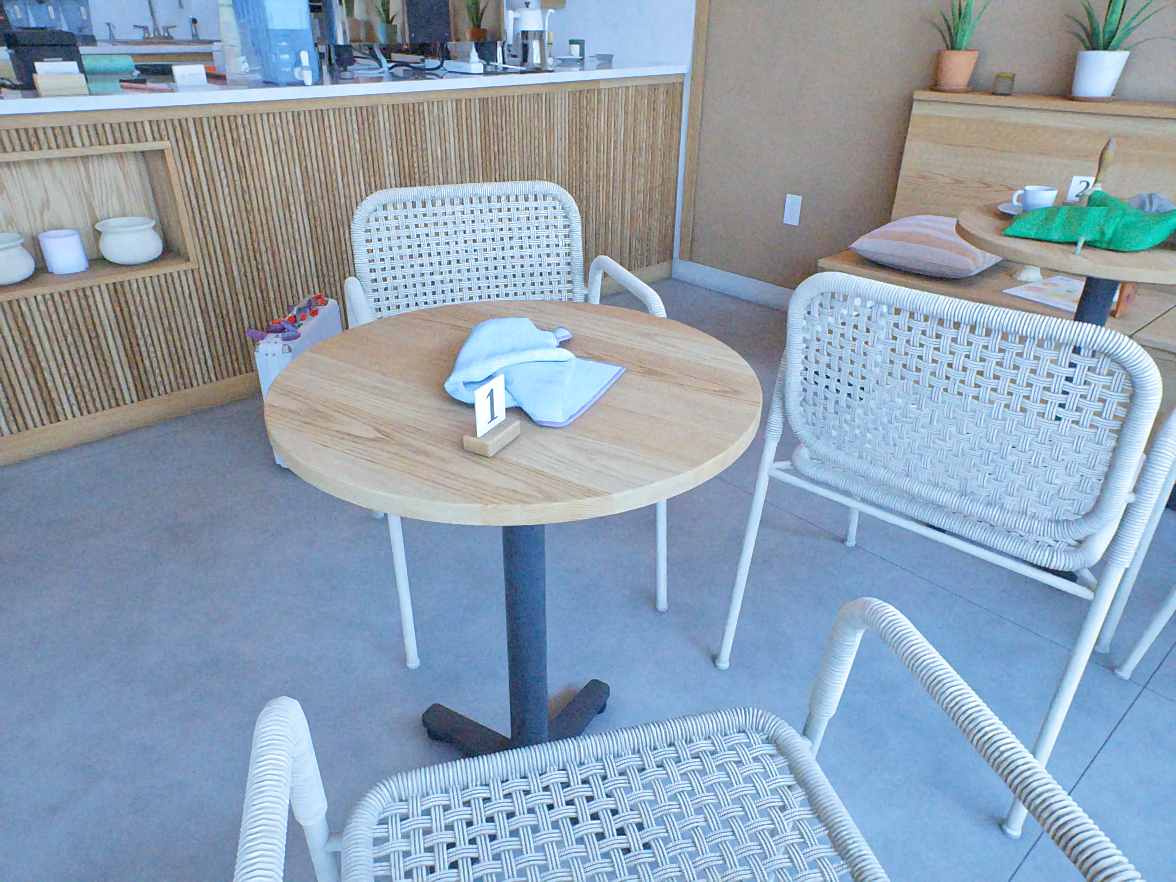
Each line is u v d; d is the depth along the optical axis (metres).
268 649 1.657
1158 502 1.462
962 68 2.587
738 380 1.016
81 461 2.320
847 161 3.083
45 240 2.260
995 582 1.869
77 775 1.393
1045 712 1.531
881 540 2.009
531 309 1.245
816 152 3.165
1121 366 1.013
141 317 2.391
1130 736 1.486
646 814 0.828
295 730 0.691
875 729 1.488
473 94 2.853
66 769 1.404
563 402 0.935
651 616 1.752
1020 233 1.623
